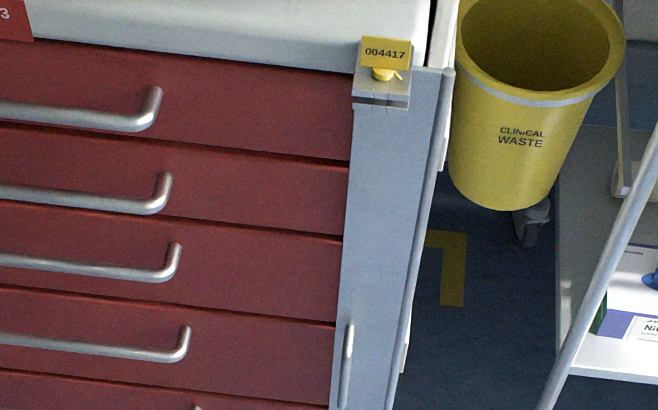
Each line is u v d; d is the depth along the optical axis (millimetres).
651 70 1562
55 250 959
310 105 773
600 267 1185
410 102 740
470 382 1690
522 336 1742
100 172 861
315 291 969
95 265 912
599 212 1497
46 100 798
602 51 1215
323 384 1109
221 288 981
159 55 753
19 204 911
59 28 731
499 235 1852
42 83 784
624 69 1172
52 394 1192
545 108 1170
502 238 1849
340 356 1032
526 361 1716
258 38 719
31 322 1067
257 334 1041
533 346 1732
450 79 716
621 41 1191
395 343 1001
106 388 1166
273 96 769
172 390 1159
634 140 1575
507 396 1679
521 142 1222
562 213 1493
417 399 1668
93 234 933
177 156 835
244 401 1159
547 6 1253
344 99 764
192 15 714
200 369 1110
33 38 741
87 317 1048
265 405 1160
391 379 1054
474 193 1331
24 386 1183
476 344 1729
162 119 802
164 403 1181
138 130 760
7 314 1059
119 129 758
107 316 1043
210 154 830
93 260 966
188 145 833
